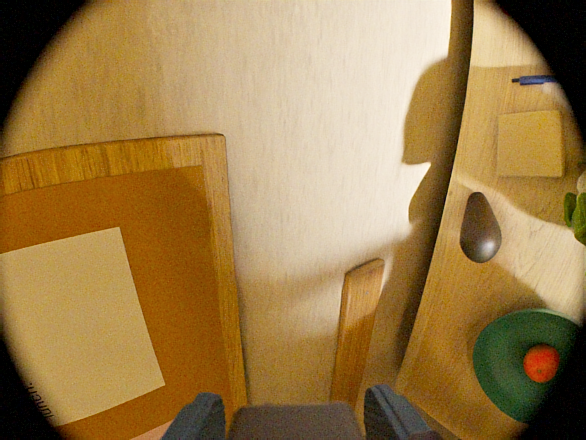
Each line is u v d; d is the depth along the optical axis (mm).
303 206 338
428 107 435
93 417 239
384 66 342
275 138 282
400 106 389
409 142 432
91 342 218
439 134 485
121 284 221
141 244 221
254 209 296
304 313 413
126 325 234
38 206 167
